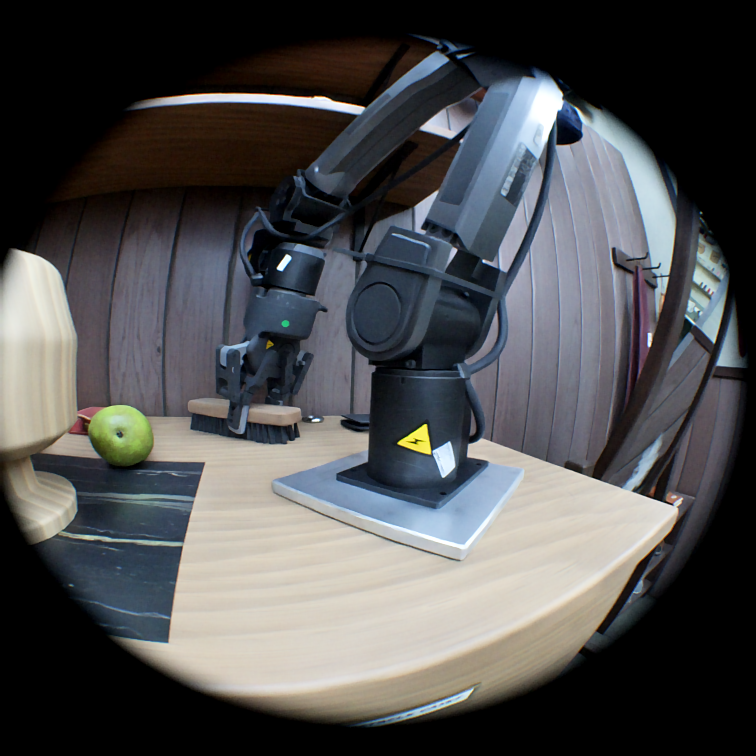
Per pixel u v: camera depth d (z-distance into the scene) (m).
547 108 0.131
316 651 0.081
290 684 0.063
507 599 0.107
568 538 0.151
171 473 0.233
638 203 0.862
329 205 0.305
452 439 0.210
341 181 0.284
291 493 0.211
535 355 0.670
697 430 0.731
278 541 0.159
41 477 0.134
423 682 0.076
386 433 0.211
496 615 0.098
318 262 0.332
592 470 0.357
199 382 0.462
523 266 0.639
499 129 0.139
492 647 0.085
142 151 0.274
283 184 0.304
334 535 0.171
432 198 0.554
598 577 0.109
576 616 0.133
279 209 0.308
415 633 0.092
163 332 0.436
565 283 0.692
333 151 0.257
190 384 0.457
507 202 0.171
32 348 0.087
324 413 0.531
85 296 0.379
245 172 0.394
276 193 0.315
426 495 0.196
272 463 0.288
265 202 0.460
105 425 0.205
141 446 0.224
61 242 0.344
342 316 0.524
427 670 0.075
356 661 0.077
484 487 0.217
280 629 0.091
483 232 0.176
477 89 0.177
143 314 0.420
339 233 0.507
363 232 0.511
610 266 0.768
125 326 0.412
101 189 0.338
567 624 0.131
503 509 0.201
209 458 0.284
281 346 0.361
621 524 0.153
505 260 0.621
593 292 0.737
